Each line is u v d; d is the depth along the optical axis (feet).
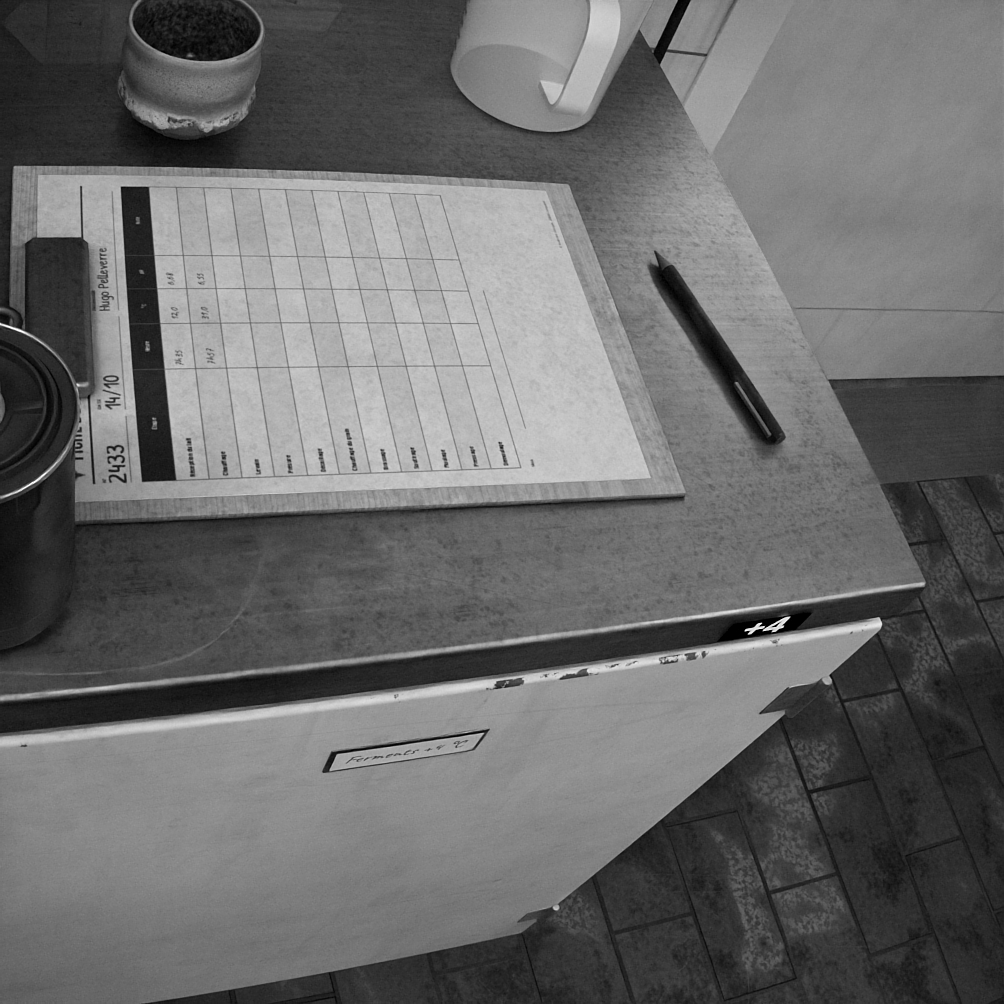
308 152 2.254
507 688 1.921
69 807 1.875
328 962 3.567
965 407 7.107
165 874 2.327
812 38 4.484
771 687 2.323
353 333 2.005
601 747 2.341
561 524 1.928
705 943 4.704
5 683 1.511
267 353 1.928
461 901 3.257
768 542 2.035
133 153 2.122
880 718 5.597
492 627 1.783
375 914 3.122
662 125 2.645
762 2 3.361
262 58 2.381
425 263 2.148
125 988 3.222
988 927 5.103
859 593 2.037
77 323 1.807
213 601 1.673
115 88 2.209
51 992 3.064
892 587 2.066
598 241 2.346
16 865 2.063
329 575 1.752
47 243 1.878
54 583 1.471
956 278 6.229
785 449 2.173
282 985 4.145
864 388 6.908
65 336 1.786
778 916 4.861
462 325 2.088
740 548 2.009
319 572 1.750
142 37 2.119
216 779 1.931
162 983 3.272
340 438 1.876
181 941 2.865
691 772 2.711
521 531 1.897
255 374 1.898
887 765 5.455
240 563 1.720
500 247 2.229
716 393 2.201
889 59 4.683
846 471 2.189
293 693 1.711
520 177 2.390
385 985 4.255
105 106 2.173
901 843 5.233
